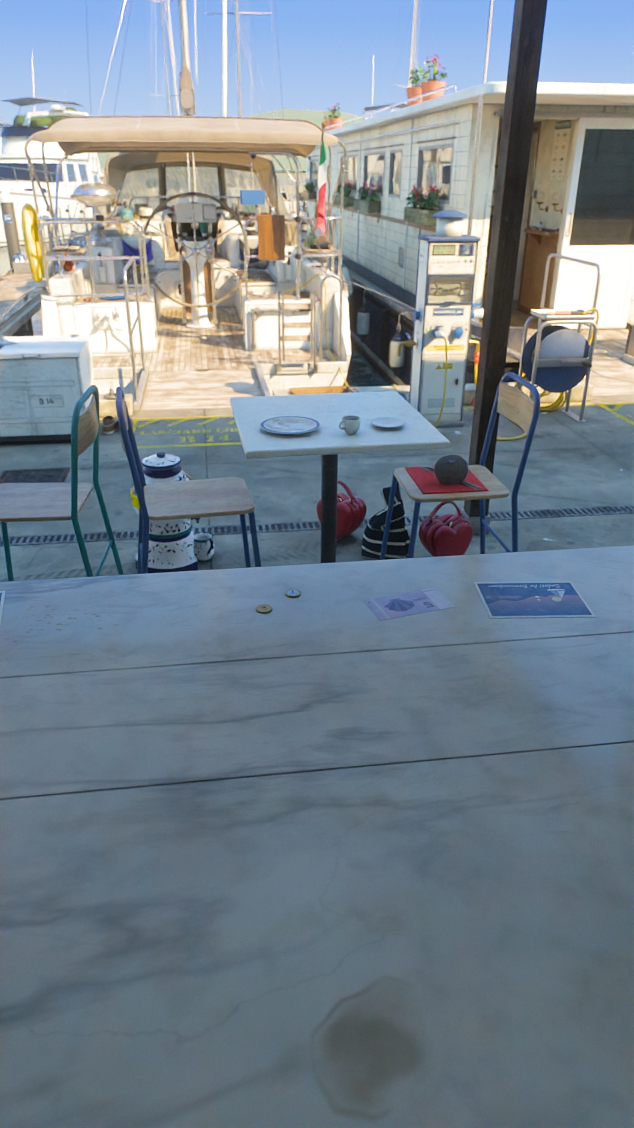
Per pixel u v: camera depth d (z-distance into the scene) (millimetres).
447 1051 539
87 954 605
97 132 6235
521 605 1096
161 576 1171
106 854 694
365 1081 521
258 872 677
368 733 845
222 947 611
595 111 7483
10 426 4710
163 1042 544
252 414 2749
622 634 1030
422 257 4805
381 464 4494
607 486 4194
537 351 5029
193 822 728
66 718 866
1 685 921
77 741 831
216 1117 501
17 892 657
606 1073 527
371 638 1018
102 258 6756
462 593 1128
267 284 8479
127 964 597
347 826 725
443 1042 545
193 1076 524
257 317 7172
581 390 5708
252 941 616
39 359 4558
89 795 759
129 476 4297
